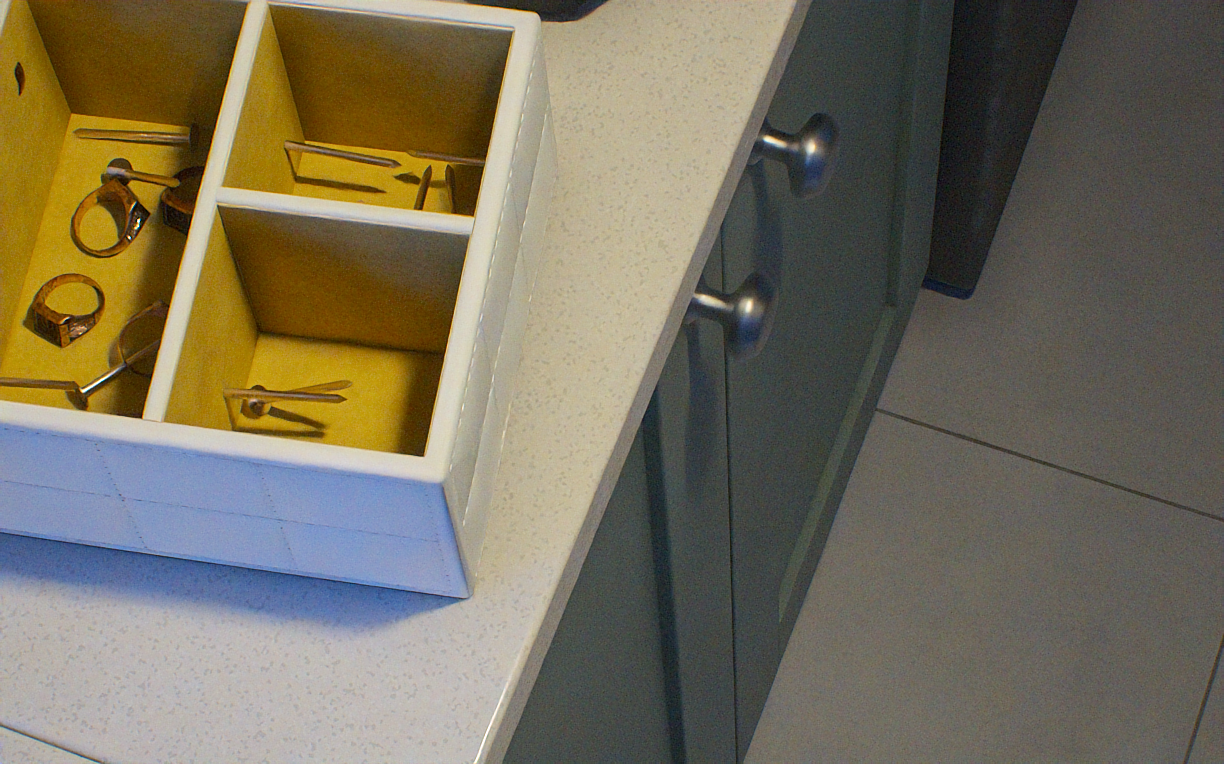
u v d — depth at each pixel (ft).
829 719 6.117
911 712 6.114
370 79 3.136
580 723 4.012
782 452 5.099
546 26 3.350
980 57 5.566
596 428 3.132
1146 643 6.151
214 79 3.190
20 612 3.075
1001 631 6.180
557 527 3.086
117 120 3.302
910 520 6.299
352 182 3.251
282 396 3.050
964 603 6.211
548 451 3.124
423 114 3.184
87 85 3.247
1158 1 6.823
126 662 3.045
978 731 6.089
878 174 5.190
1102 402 6.393
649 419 3.750
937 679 6.142
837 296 5.162
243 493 2.885
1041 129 6.692
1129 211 6.590
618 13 3.353
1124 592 6.203
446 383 2.827
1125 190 6.614
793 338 4.810
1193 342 6.444
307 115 3.227
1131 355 6.438
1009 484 6.322
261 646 3.046
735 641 5.076
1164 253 6.541
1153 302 6.490
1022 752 6.064
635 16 3.350
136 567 3.090
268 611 3.062
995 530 6.279
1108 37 6.788
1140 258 6.539
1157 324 6.467
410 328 3.113
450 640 3.038
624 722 4.366
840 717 6.118
